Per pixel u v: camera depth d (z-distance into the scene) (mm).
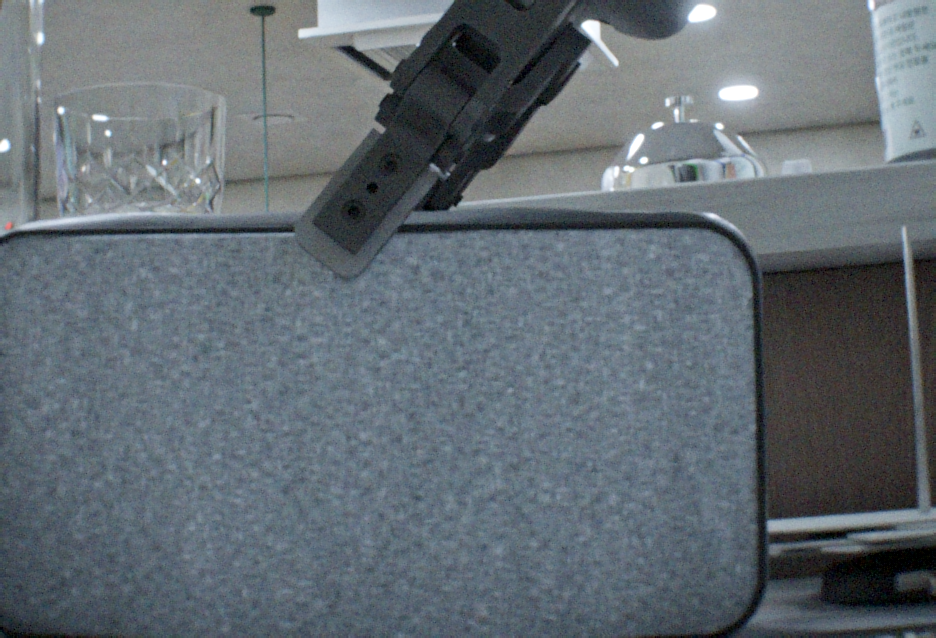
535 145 9448
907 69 721
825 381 680
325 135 8912
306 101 8088
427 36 434
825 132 9235
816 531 542
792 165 9039
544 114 8633
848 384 677
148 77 7455
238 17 6561
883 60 737
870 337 678
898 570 521
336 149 9305
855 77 8079
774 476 679
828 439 675
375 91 7946
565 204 650
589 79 7896
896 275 679
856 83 8213
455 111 432
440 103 433
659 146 743
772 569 672
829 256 649
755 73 7912
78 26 6559
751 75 7951
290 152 9331
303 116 8401
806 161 9019
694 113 8770
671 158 735
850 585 532
